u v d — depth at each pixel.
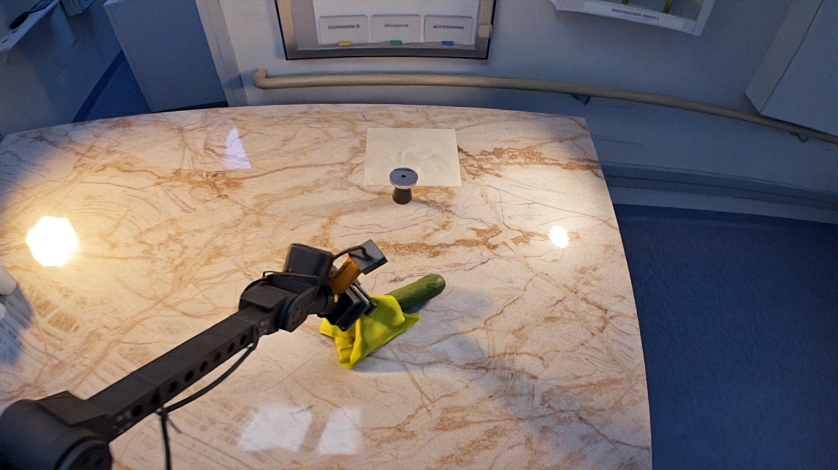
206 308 0.994
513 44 1.288
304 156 1.197
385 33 1.250
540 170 1.157
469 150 1.193
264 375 0.919
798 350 1.708
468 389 0.893
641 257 1.987
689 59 1.225
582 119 1.257
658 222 2.080
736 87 1.286
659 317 1.839
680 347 1.767
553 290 0.990
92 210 1.145
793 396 1.601
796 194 1.750
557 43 1.264
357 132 1.235
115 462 0.828
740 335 1.772
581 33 1.214
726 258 1.972
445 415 0.870
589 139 1.215
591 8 1.015
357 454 0.839
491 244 1.051
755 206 1.922
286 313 0.651
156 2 1.735
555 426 0.848
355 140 1.220
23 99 1.976
